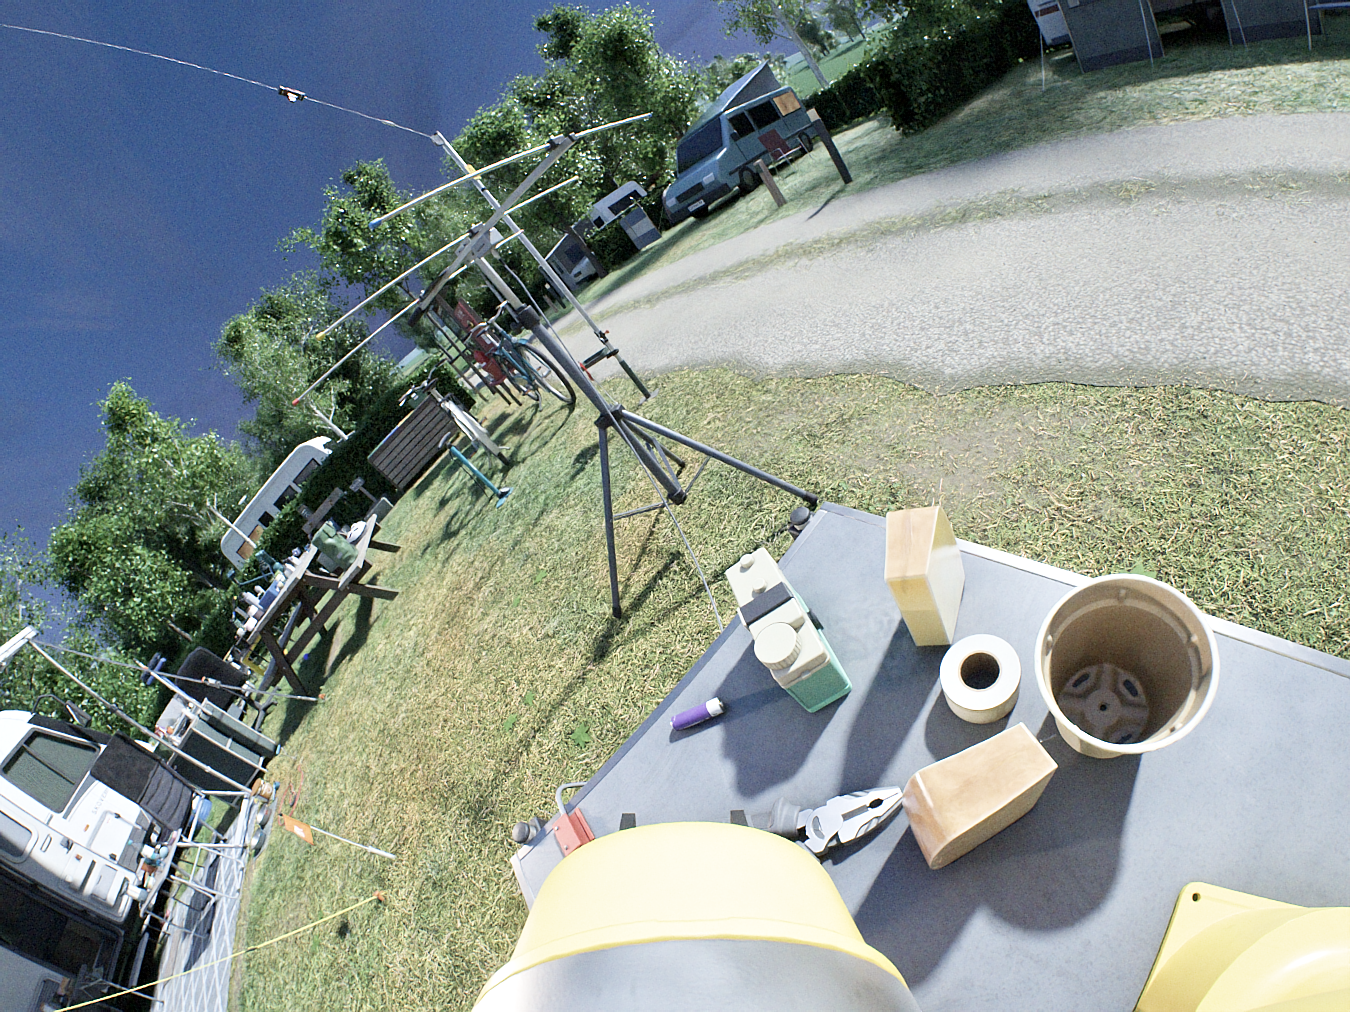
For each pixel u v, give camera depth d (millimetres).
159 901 2132
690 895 65
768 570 339
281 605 2756
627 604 1514
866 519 414
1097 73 2853
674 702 397
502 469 3782
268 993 883
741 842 84
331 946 987
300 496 6361
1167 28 3085
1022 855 165
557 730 1263
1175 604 143
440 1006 694
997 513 920
